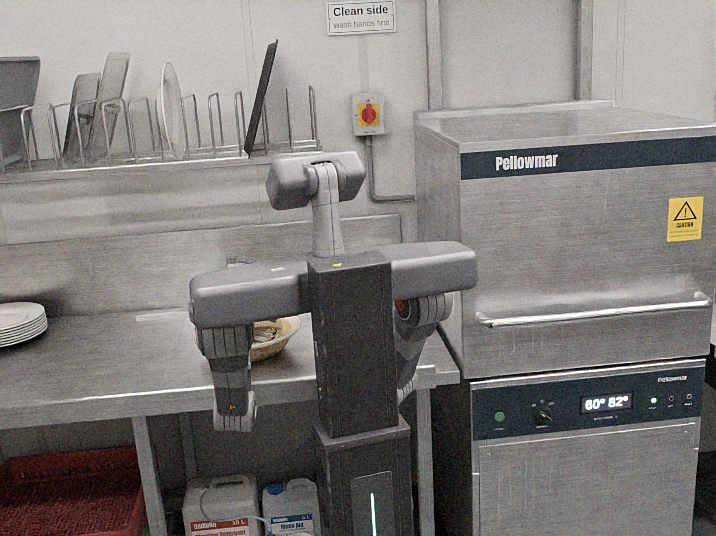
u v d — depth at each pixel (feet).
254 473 9.125
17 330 7.335
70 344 7.430
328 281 4.161
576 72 8.193
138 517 7.151
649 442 6.668
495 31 7.986
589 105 7.907
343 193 4.806
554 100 8.252
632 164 5.984
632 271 6.244
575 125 6.476
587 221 6.083
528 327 6.286
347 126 8.101
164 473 9.003
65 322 8.077
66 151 6.847
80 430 8.743
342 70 7.935
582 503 6.771
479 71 8.084
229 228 8.187
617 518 6.856
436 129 6.781
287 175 4.523
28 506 7.817
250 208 8.236
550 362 6.396
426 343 6.932
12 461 8.184
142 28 7.619
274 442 9.038
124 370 6.727
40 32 7.529
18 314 7.811
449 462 7.618
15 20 7.475
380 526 4.606
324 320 4.214
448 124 7.137
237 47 7.764
